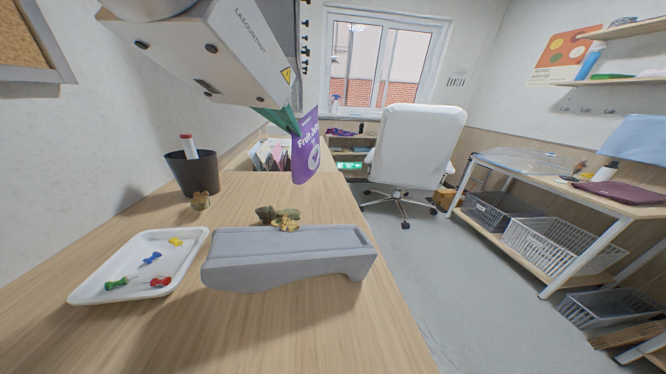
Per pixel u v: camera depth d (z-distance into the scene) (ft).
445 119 4.065
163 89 1.430
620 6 3.820
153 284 0.670
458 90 7.033
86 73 0.923
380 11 5.740
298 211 1.095
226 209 1.164
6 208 0.673
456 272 4.264
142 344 0.535
